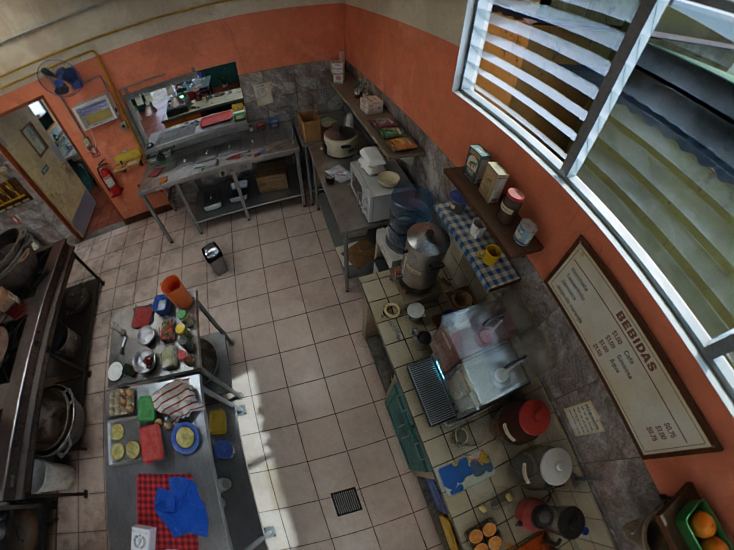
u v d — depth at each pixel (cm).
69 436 168.4
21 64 160.6
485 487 125.7
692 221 142.8
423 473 171.4
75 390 215.0
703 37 206.8
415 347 172.5
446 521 161.8
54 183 288.0
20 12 132.9
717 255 129.6
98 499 171.6
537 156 104.7
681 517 46.6
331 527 179.9
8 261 172.1
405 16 149.9
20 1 127.6
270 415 230.9
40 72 174.0
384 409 235.6
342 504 190.6
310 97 317.4
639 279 70.5
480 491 124.7
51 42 161.3
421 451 155.0
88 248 337.2
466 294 158.6
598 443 93.0
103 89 216.5
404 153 189.0
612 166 198.9
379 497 194.0
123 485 118.3
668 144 145.0
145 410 139.6
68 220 314.9
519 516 110.6
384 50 194.3
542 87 242.8
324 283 305.5
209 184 367.0
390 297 192.4
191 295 194.1
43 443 166.2
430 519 182.2
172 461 130.2
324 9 235.3
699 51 223.9
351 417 231.8
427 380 159.3
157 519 110.7
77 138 240.0
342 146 263.0
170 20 195.5
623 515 77.9
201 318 280.8
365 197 216.2
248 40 239.8
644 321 69.9
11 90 170.7
